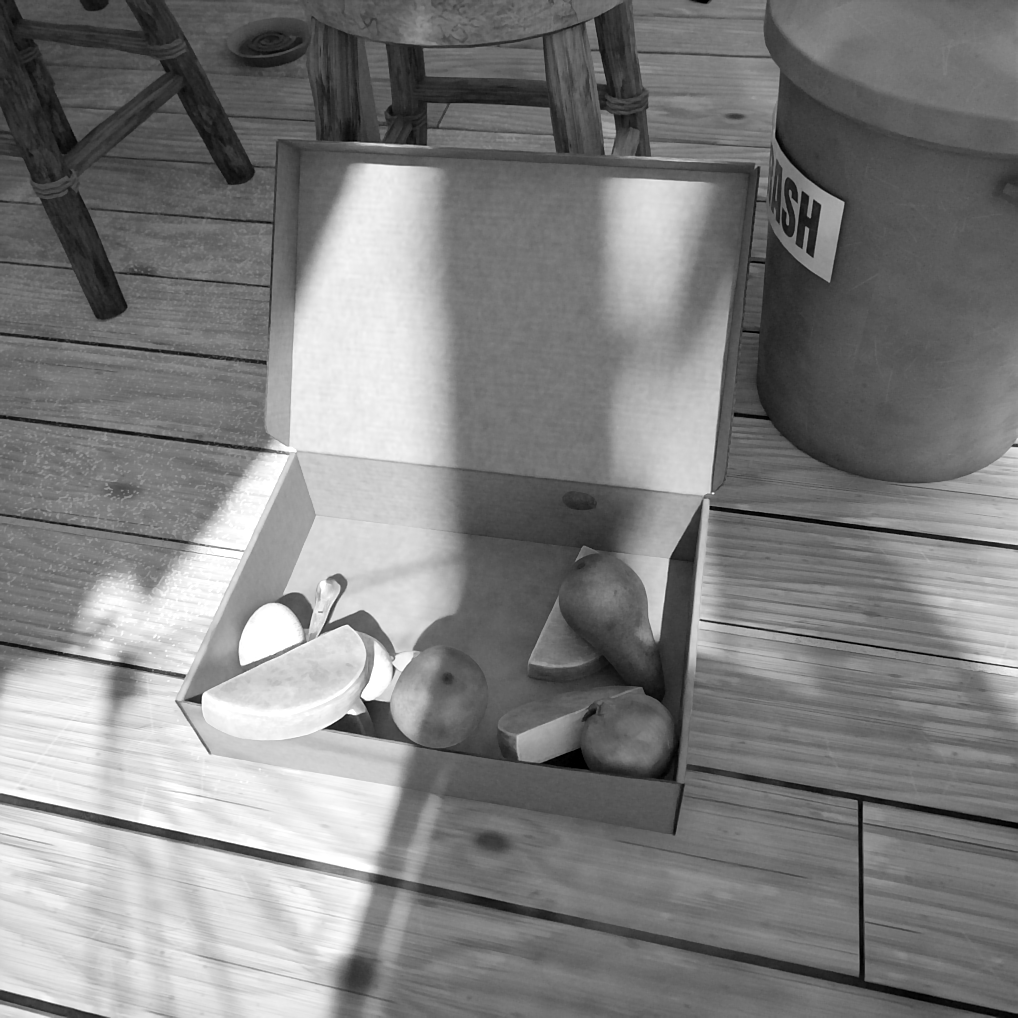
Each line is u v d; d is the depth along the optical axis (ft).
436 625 3.028
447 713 2.316
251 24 5.804
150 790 2.733
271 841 2.615
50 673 3.007
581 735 2.481
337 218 2.954
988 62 2.227
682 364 2.827
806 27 2.466
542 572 3.134
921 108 2.234
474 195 2.861
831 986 2.300
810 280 2.889
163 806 2.700
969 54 2.247
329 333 3.021
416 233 2.914
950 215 2.443
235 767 2.762
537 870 2.520
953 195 2.400
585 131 2.904
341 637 2.669
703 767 2.688
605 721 2.414
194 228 4.560
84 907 2.532
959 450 3.132
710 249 2.757
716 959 2.356
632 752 2.365
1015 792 2.574
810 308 2.956
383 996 2.348
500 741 2.510
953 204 2.417
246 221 4.598
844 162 2.533
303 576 3.185
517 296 2.887
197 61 4.350
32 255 4.499
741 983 2.317
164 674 2.994
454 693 2.331
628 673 2.724
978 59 2.235
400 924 2.454
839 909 2.411
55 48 5.941
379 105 5.221
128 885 2.563
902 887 2.436
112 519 3.403
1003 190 2.294
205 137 4.592
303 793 2.698
